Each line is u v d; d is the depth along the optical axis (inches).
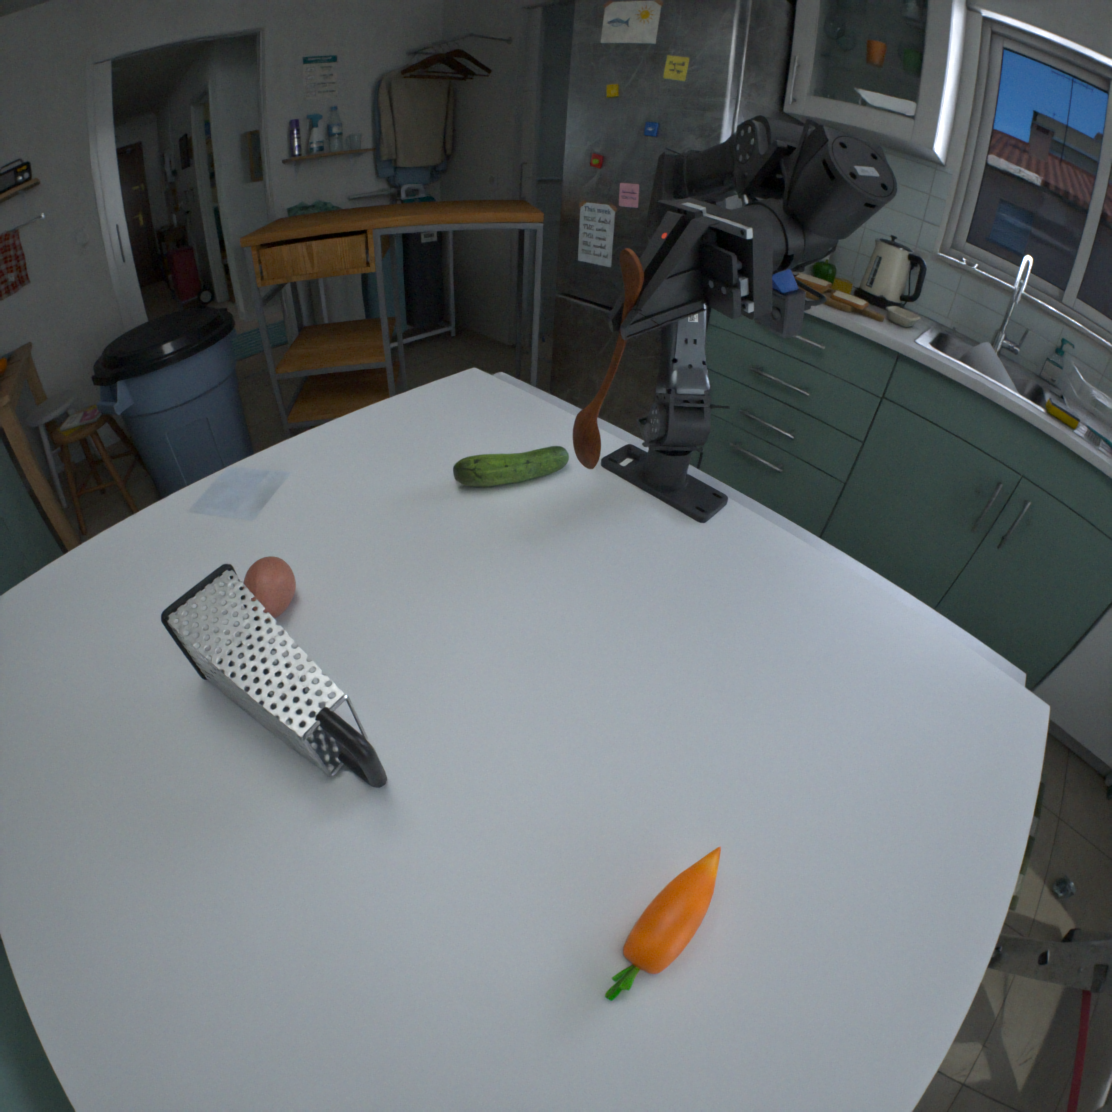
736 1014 10.78
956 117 37.65
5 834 10.72
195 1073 7.43
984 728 17.80
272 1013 9.73
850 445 53.80
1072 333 41.14
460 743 17.25
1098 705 38.65
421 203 68.60
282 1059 8.71
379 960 11.62
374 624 20.79
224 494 26.55
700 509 27.32
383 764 16.38
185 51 82.34
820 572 24.72
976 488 44.31
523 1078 9.41
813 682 19.78
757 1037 10.15
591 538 25.53
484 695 18.77
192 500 26.07
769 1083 8.96
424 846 14.45
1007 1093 16.88
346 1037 9.69
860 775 16.61
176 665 18.14
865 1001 10.49
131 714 16.12
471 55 81.40
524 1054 9.97
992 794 15.43
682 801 16.06
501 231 104.97
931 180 45.44
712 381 63.55
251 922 11.71
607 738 17.76
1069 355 42.78
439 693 18.67
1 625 17.72
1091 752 40.39
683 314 14.15
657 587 23.35
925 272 48.26
